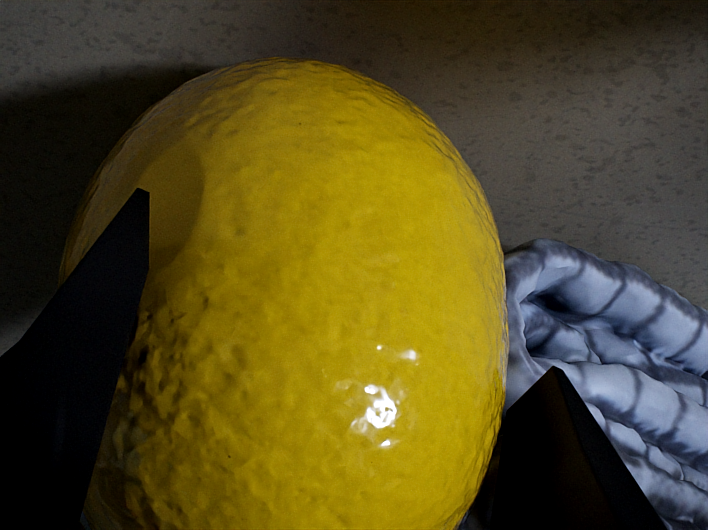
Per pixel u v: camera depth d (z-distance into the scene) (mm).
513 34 208
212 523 165
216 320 166
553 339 240
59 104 224
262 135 178
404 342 168
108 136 229
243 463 163
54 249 254
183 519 166
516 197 238
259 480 163
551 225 243
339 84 189
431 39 209
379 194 176
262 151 177
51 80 219
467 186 188
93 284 150
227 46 212
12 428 127
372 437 165
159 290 170
